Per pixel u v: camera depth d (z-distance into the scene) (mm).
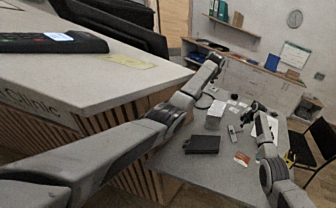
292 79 2068
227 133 671
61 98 205
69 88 227
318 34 2000
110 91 255
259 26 2088
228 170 498
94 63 316
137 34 533
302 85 1962
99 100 227
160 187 607
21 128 546
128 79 308
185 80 448
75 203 125
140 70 364
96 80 268
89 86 247
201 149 501
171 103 336
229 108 885
